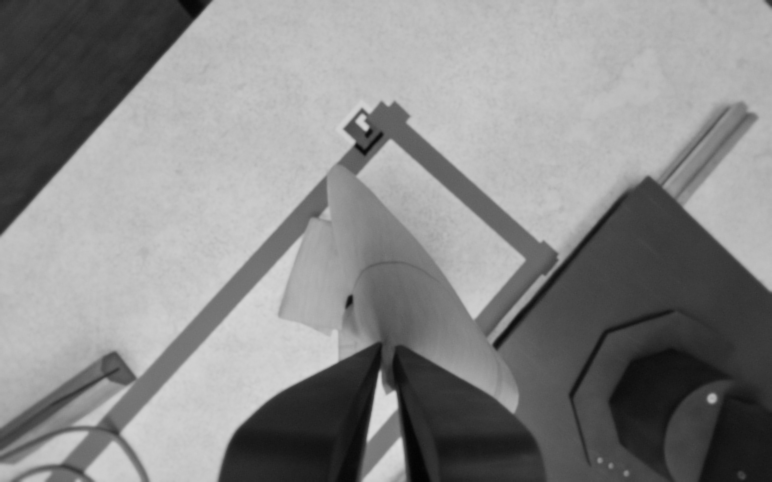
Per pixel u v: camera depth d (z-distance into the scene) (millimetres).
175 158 411
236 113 413
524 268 439
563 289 406
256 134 415
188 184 413
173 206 413
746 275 418
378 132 423
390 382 129
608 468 406
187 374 420
